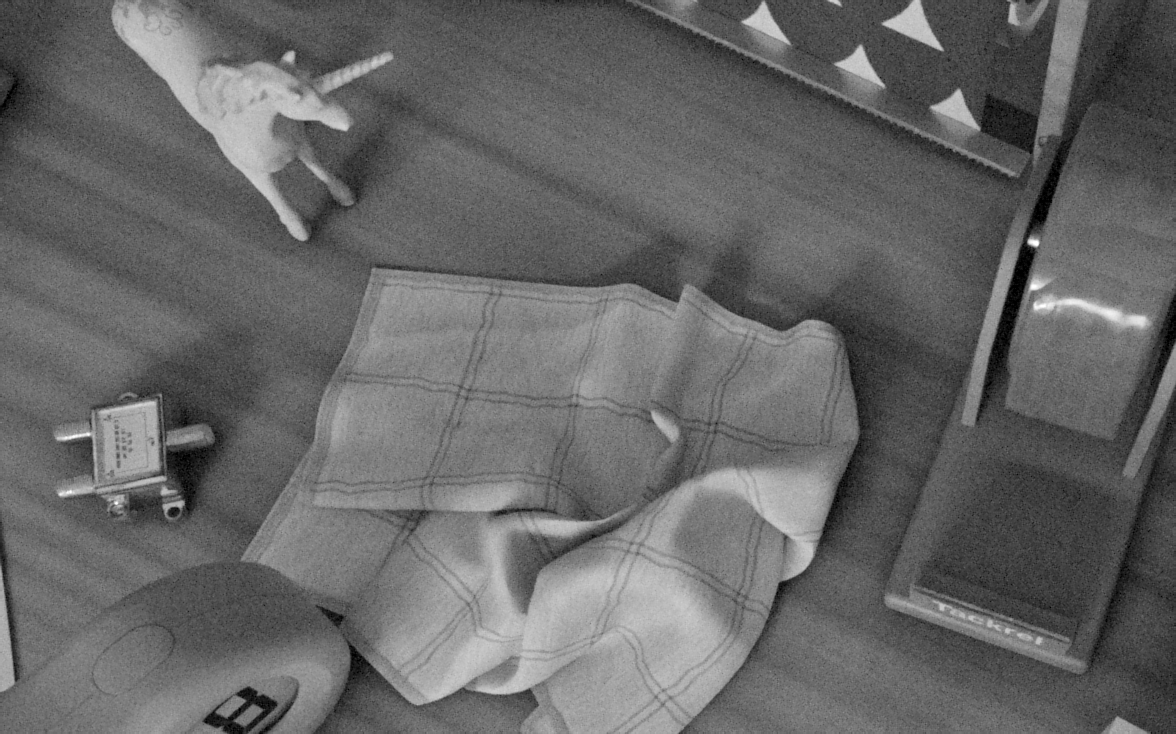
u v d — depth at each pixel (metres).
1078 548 0.450
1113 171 0.380
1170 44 0.550
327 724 0.439
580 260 0.507
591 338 0.488
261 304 0.497
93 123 0.524
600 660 0.446
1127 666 0.451
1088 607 0.442
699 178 0.522
